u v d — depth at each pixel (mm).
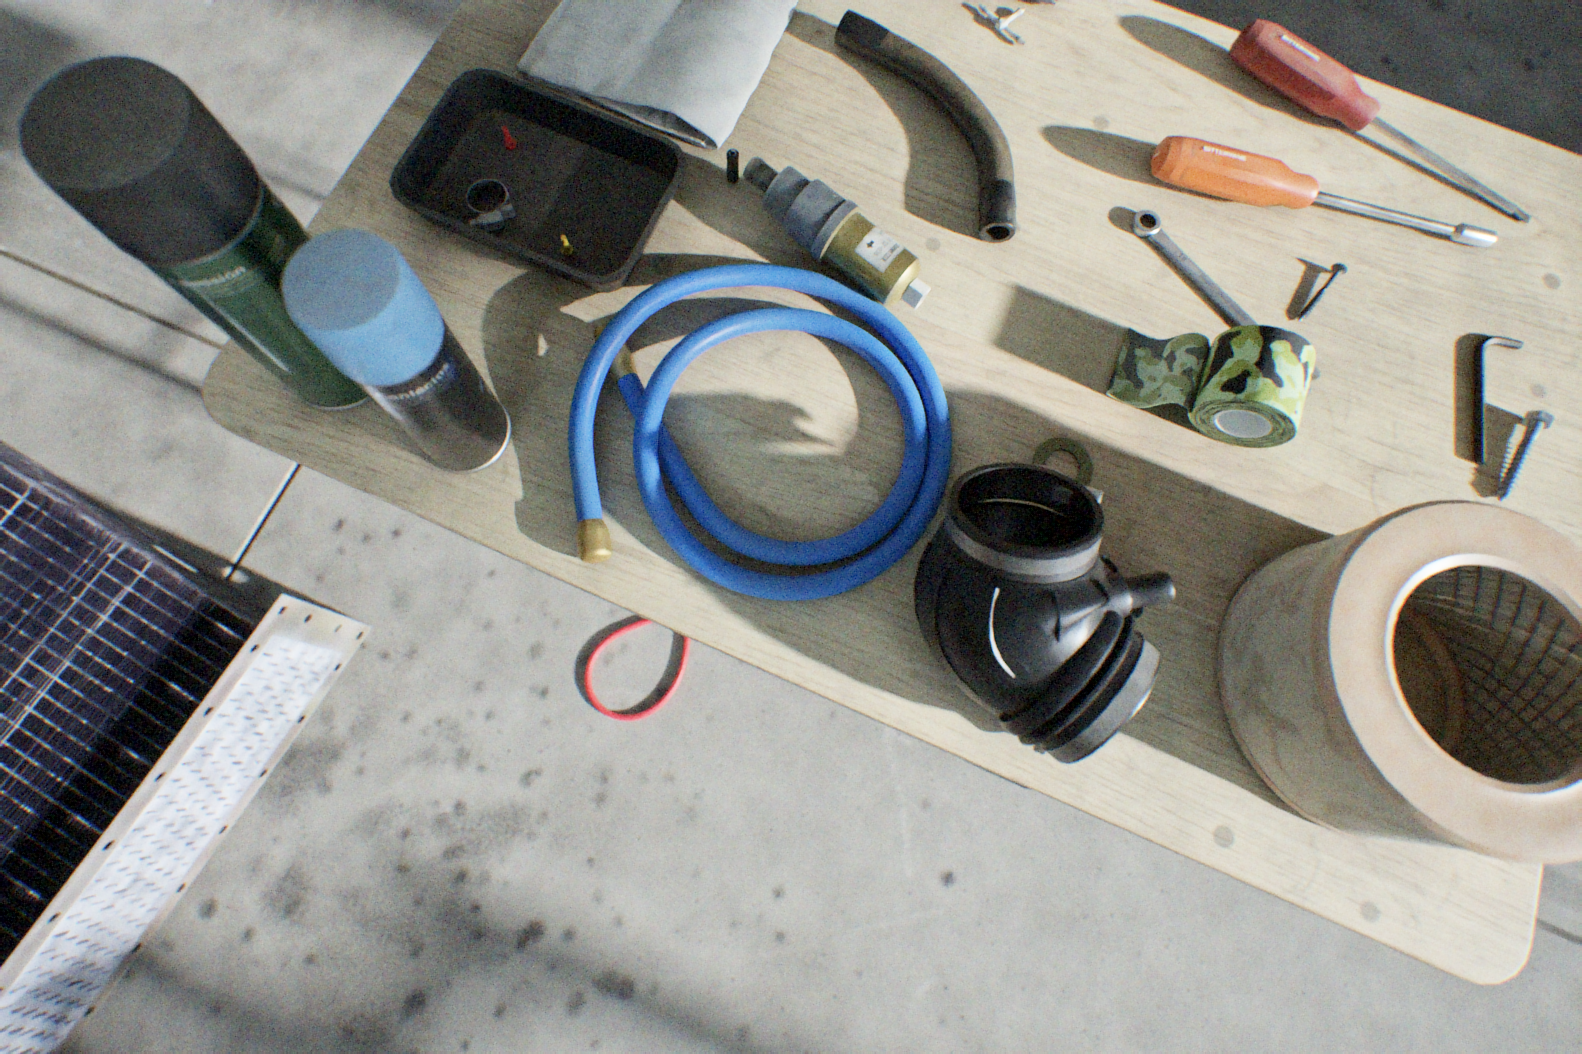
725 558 490
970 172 571
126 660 946
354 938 1049
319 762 1105
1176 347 523
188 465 1211
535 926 1061
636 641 1166
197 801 978
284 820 1084
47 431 1216
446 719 1127
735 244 548
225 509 1195
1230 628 477
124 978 1027
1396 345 547
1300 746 420
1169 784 464
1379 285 560
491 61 581
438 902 1064
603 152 558
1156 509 509
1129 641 404
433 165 542
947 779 1131
